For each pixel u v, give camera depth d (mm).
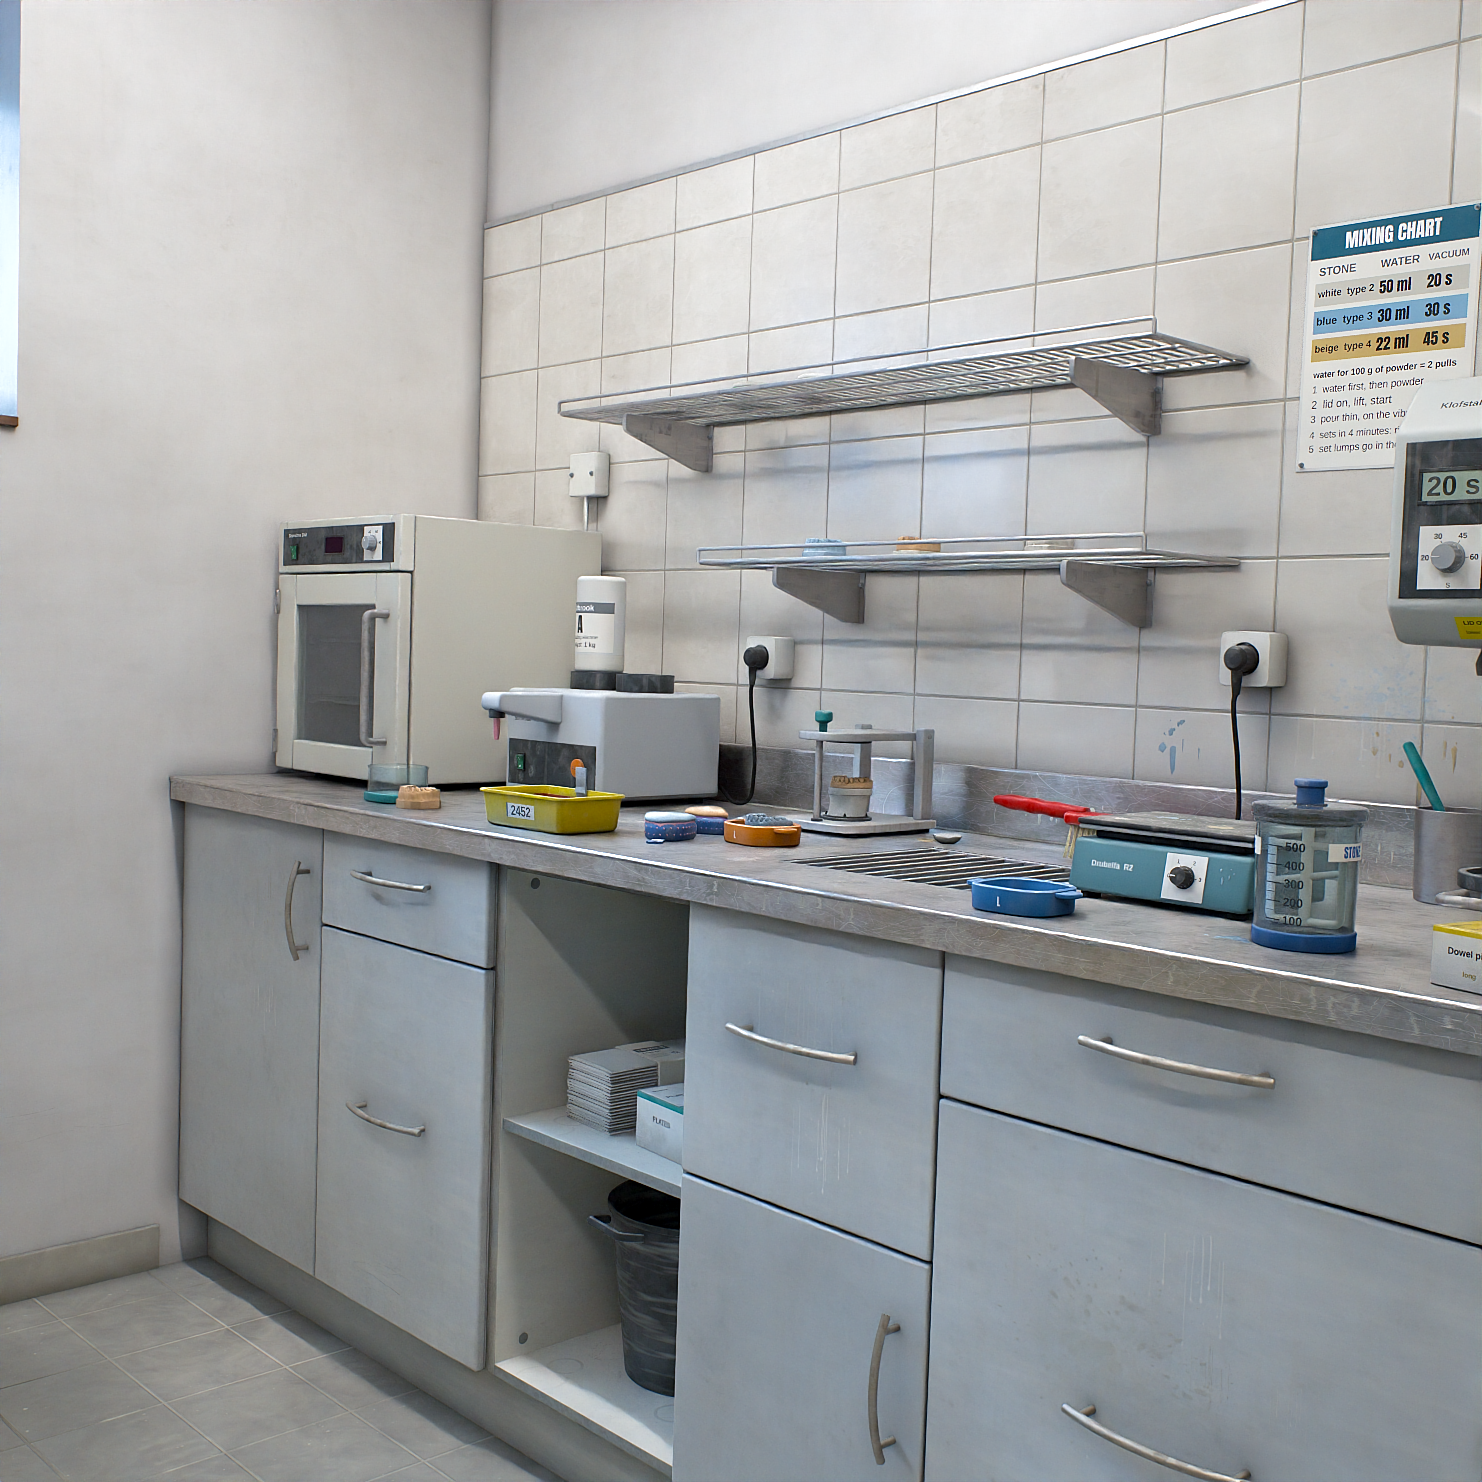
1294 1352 1449
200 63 2963
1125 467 2290
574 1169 2443
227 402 3036
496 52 3365
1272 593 2132
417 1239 2468
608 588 2828
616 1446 2229
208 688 3044
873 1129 1805
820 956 1860
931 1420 1750
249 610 3090
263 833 2800
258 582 3099
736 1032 1914
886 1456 1796
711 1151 1995
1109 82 2301
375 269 3228
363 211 3203
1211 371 2192
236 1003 2878
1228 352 2114
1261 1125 1470
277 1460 2341
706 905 1996
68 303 2829
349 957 2601
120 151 2874
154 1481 2271
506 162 3344
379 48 3205
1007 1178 1674
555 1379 2320
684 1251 2033
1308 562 2096
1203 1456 1516
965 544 2494
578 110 3173
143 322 2920
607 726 2649
